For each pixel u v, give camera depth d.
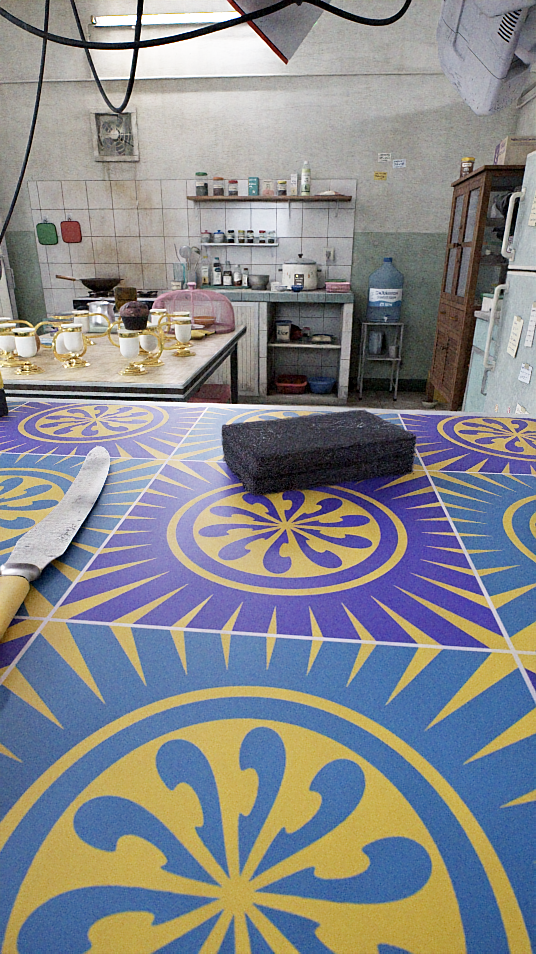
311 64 3.658
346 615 0.285
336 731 0.215
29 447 0.529
